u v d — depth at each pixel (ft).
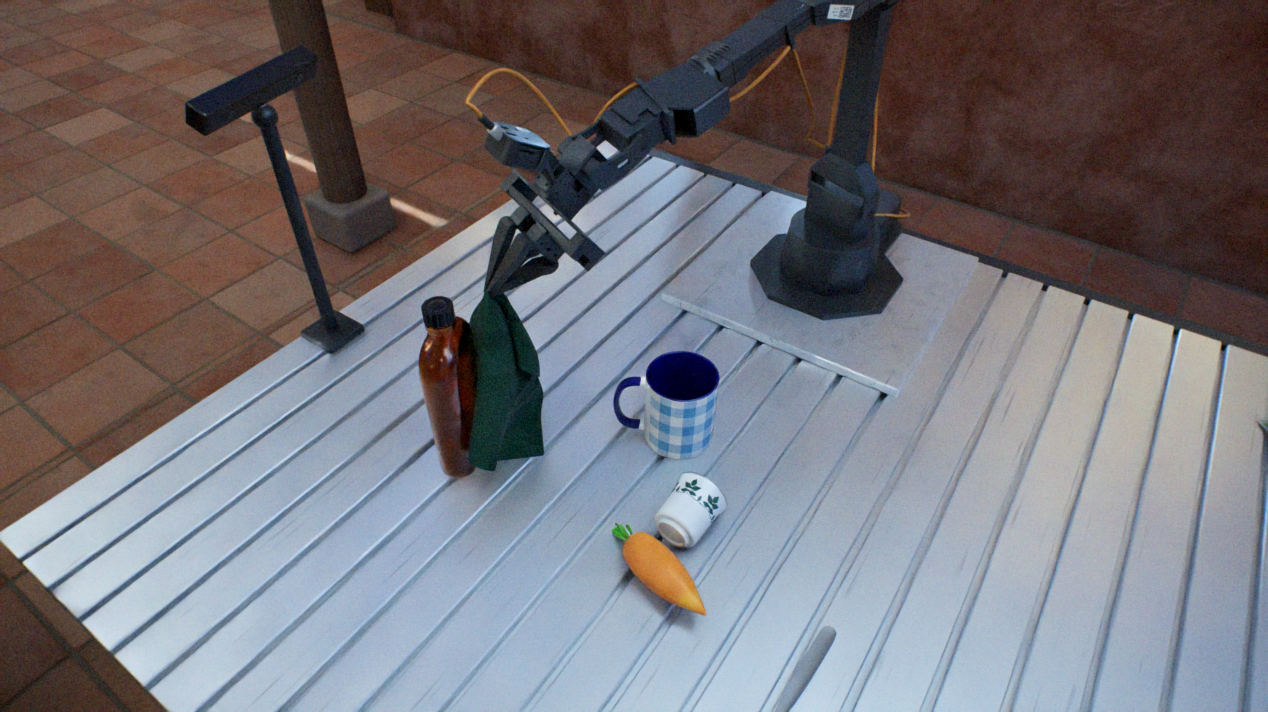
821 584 2.547
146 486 2.845
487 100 11.677
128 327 7.676
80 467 6.334
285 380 3.299
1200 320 7.779
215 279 8.276
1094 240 8.814
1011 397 3.197
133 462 2.931
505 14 12.117
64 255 8.615
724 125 10.882
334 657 2.377
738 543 2.666
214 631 2.446
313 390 3.224
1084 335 3.494
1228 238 8.017
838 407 3.154
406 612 2.470
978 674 2.318
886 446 2.997
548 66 12.185
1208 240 8.135
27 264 8.484
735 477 2.882
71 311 7.880
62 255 8.615
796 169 10.087
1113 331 3.515
